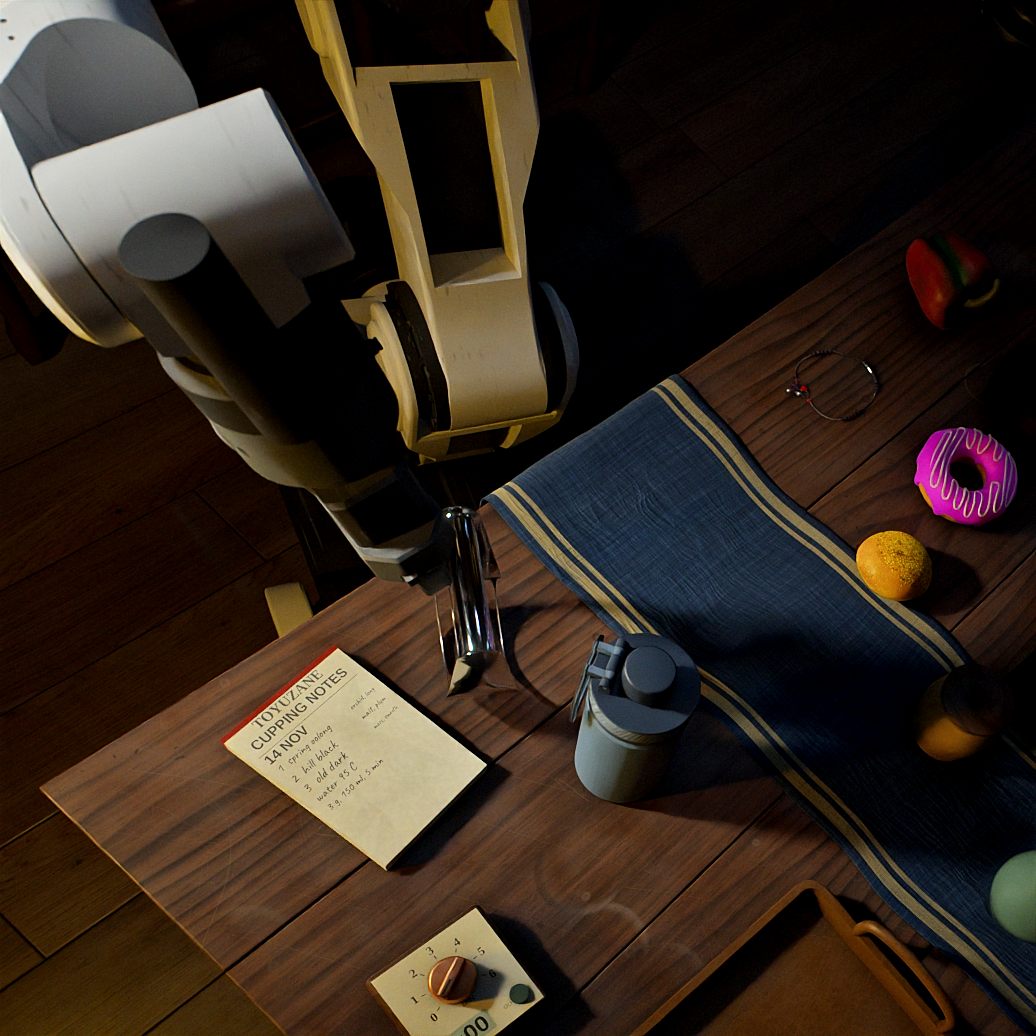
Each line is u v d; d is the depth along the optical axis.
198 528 1.569
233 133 0.437
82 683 1.457
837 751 0.887
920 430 1.031
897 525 0.985
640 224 1.977
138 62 0.481
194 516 1.574
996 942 0.865
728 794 0.849
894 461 1.010
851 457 0.998
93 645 1.477
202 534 1.567
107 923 1.368
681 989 0.761
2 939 1.336
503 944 0.739
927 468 0.978
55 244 0.430
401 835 0.759
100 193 0.430
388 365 1.040
